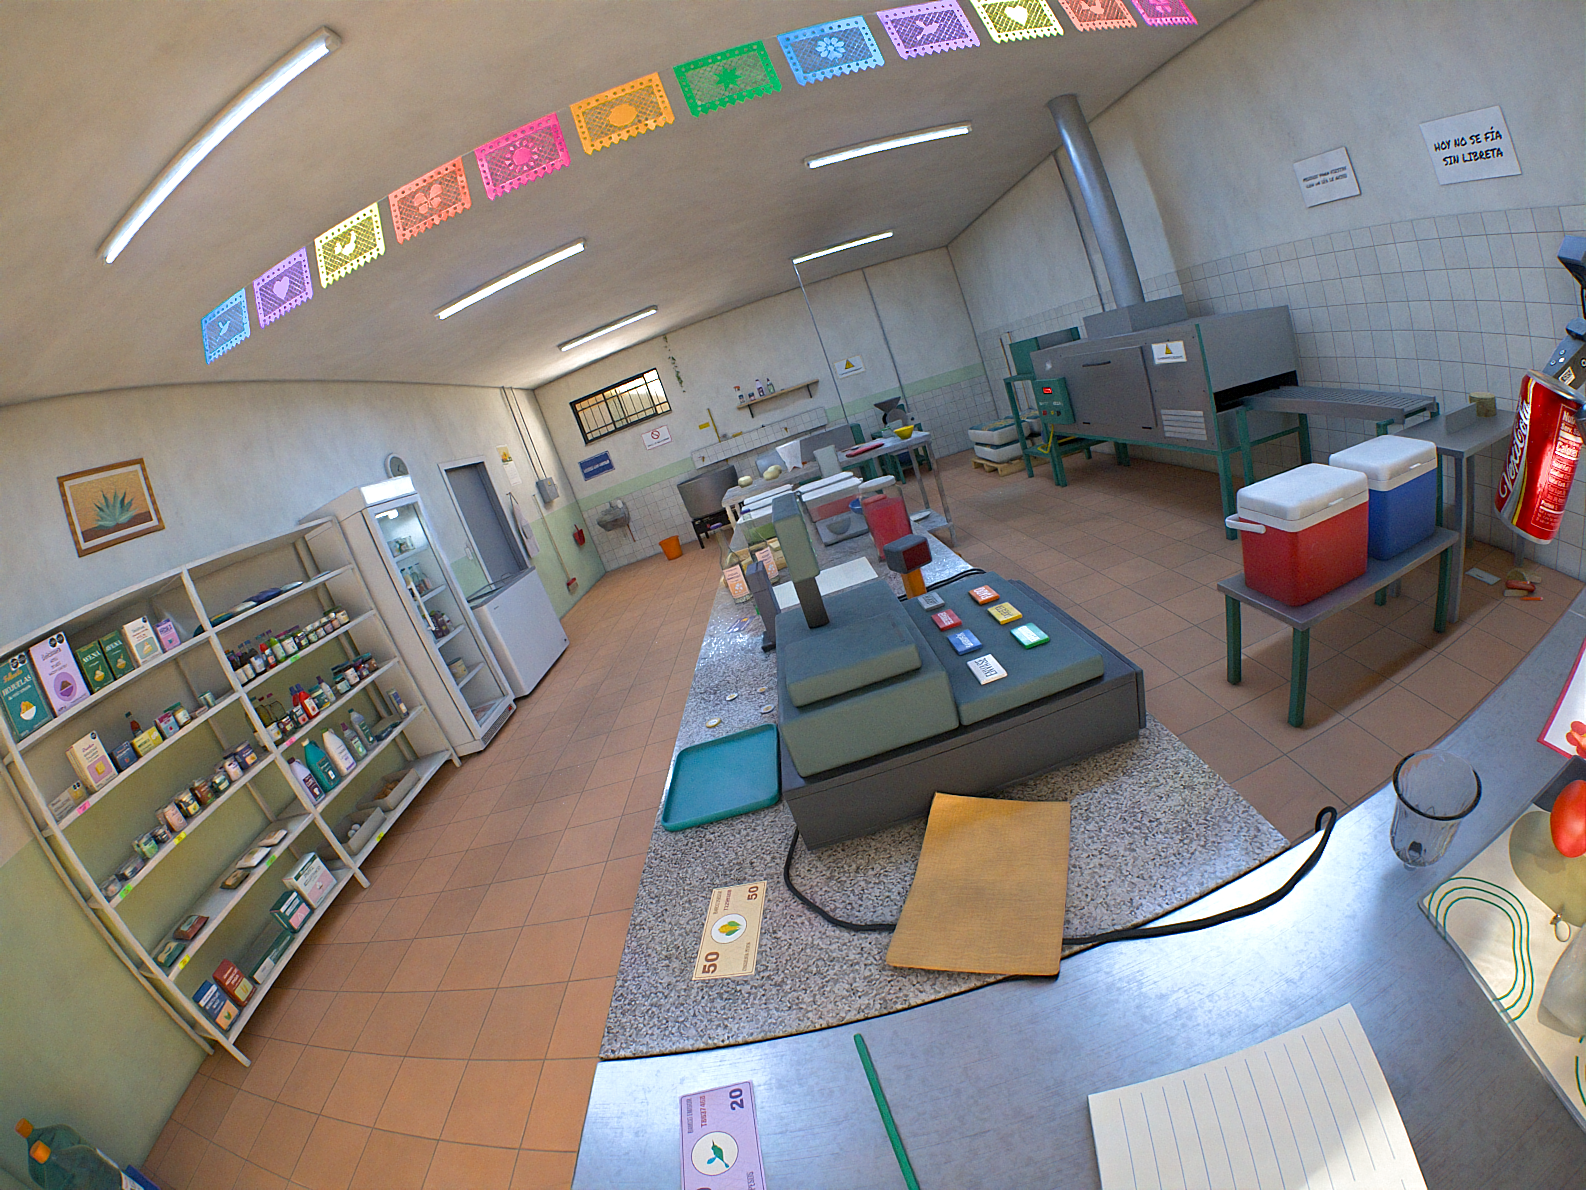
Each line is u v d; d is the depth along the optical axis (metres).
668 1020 0.457
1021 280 5.845
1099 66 2.465
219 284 1.719
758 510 2.406
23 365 0.971
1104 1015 0.334
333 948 1.967
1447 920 0.223
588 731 3.443
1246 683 1.785
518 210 2.665
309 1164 0.893
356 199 1.814
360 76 1.141
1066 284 4.997
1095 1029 0.326
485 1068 1.301
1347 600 1.334
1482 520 1.620
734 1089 0.375
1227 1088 0.230
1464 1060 0.128
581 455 8.242
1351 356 2.220
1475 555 1.615
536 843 2.432
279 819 2.312
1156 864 0.437
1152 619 2.440
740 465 8.357
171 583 1.937
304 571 3.098
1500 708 0.329
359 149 1.511
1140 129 2.987
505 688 4.099
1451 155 0.971
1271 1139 0.180
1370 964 0.246
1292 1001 0.264
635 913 0.610
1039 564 3.508
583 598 7.496
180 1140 0.802
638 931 0.581
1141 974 0.350
